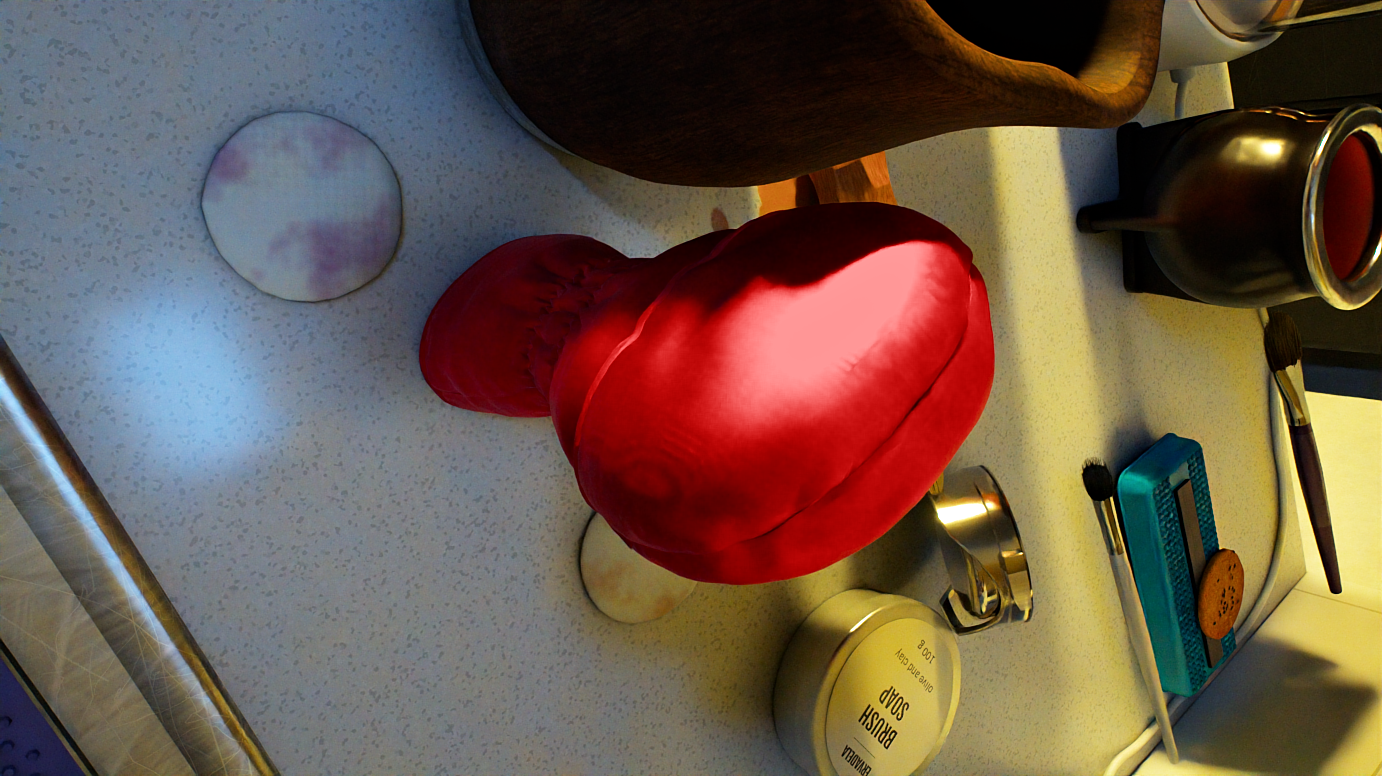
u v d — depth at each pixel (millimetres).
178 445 284
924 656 429
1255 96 795
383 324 313
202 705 291
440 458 328
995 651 503
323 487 308
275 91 289
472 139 323
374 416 315
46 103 259
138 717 283
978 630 422
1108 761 571
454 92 319
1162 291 518
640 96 249
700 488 177
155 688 284
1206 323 582
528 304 282
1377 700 575
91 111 264
